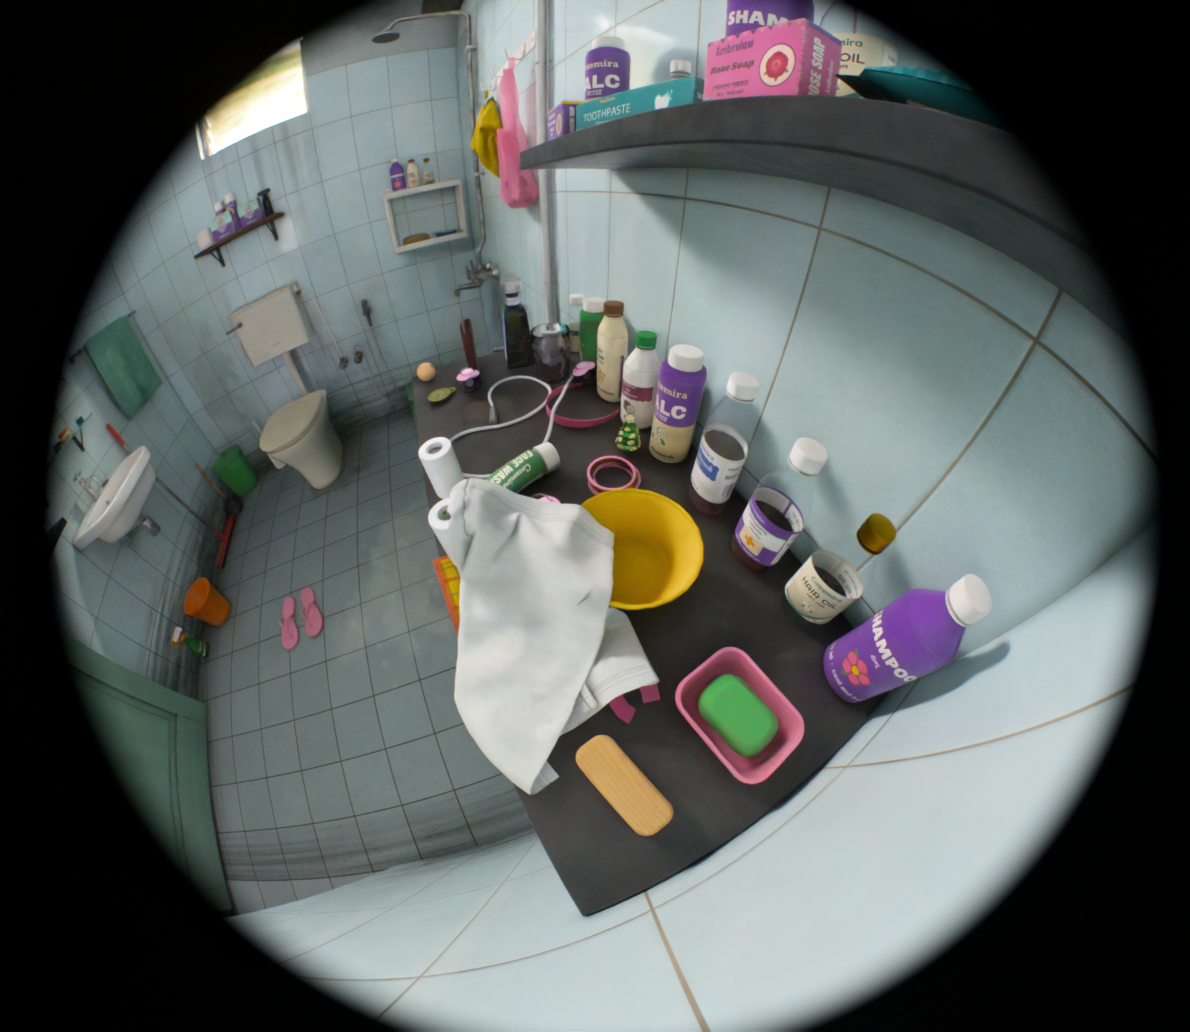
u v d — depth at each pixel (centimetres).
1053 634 10.0
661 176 33.4
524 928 16.8
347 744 85.3
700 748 26.6
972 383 15.7
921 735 16.1
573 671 29.1
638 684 27.7
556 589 31.5
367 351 168.4
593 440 52.9
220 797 56.2
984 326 13.2
